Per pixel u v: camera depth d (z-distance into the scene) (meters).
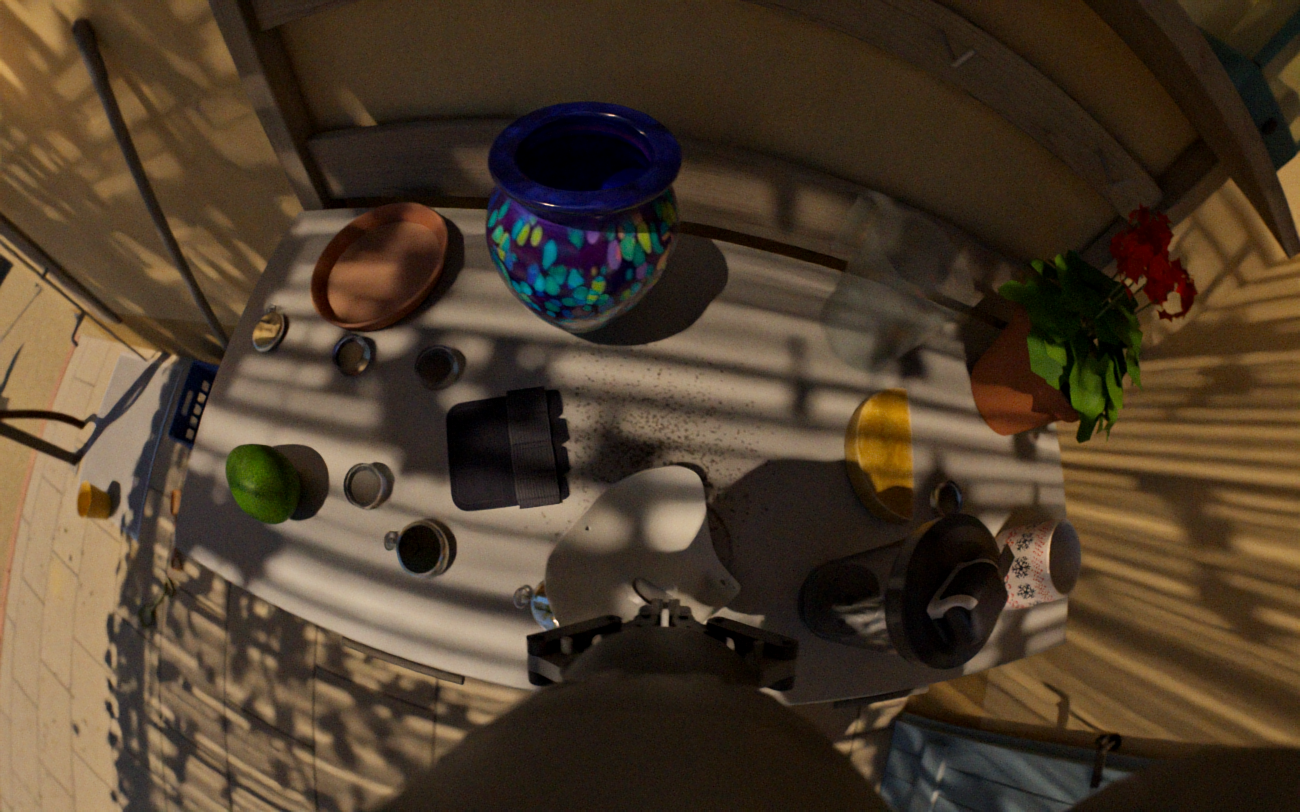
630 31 0.307
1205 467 0.316
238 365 0.374
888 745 1.003
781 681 0.175
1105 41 0.140
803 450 0.413
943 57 0.231
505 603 0.336
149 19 0.142
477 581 0.339
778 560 0.373
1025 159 0.310
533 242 0.266
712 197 0.458
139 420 1.052
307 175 0.406
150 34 0.160
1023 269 0.426
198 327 0.927
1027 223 0.388
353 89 0.345
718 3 0.269
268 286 0.415
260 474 0.281
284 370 0.381
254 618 0.929
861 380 0.450
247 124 0.348
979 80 0.235
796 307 0.473
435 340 0.413
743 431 0.413
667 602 0.351
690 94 0.369
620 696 0.072
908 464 0.387
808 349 0.455
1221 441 0.284
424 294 0.413
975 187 0.377
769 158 0.407
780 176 0.414
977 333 0.508
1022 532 0.355
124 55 0.161
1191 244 0.251
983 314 0.577
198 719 0.710
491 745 0.055
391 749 0.872
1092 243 0.360
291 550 0.319
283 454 0.323
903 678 0.336
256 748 0.744
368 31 0.278
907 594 0.205
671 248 0.307
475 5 0.273
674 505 0.367
